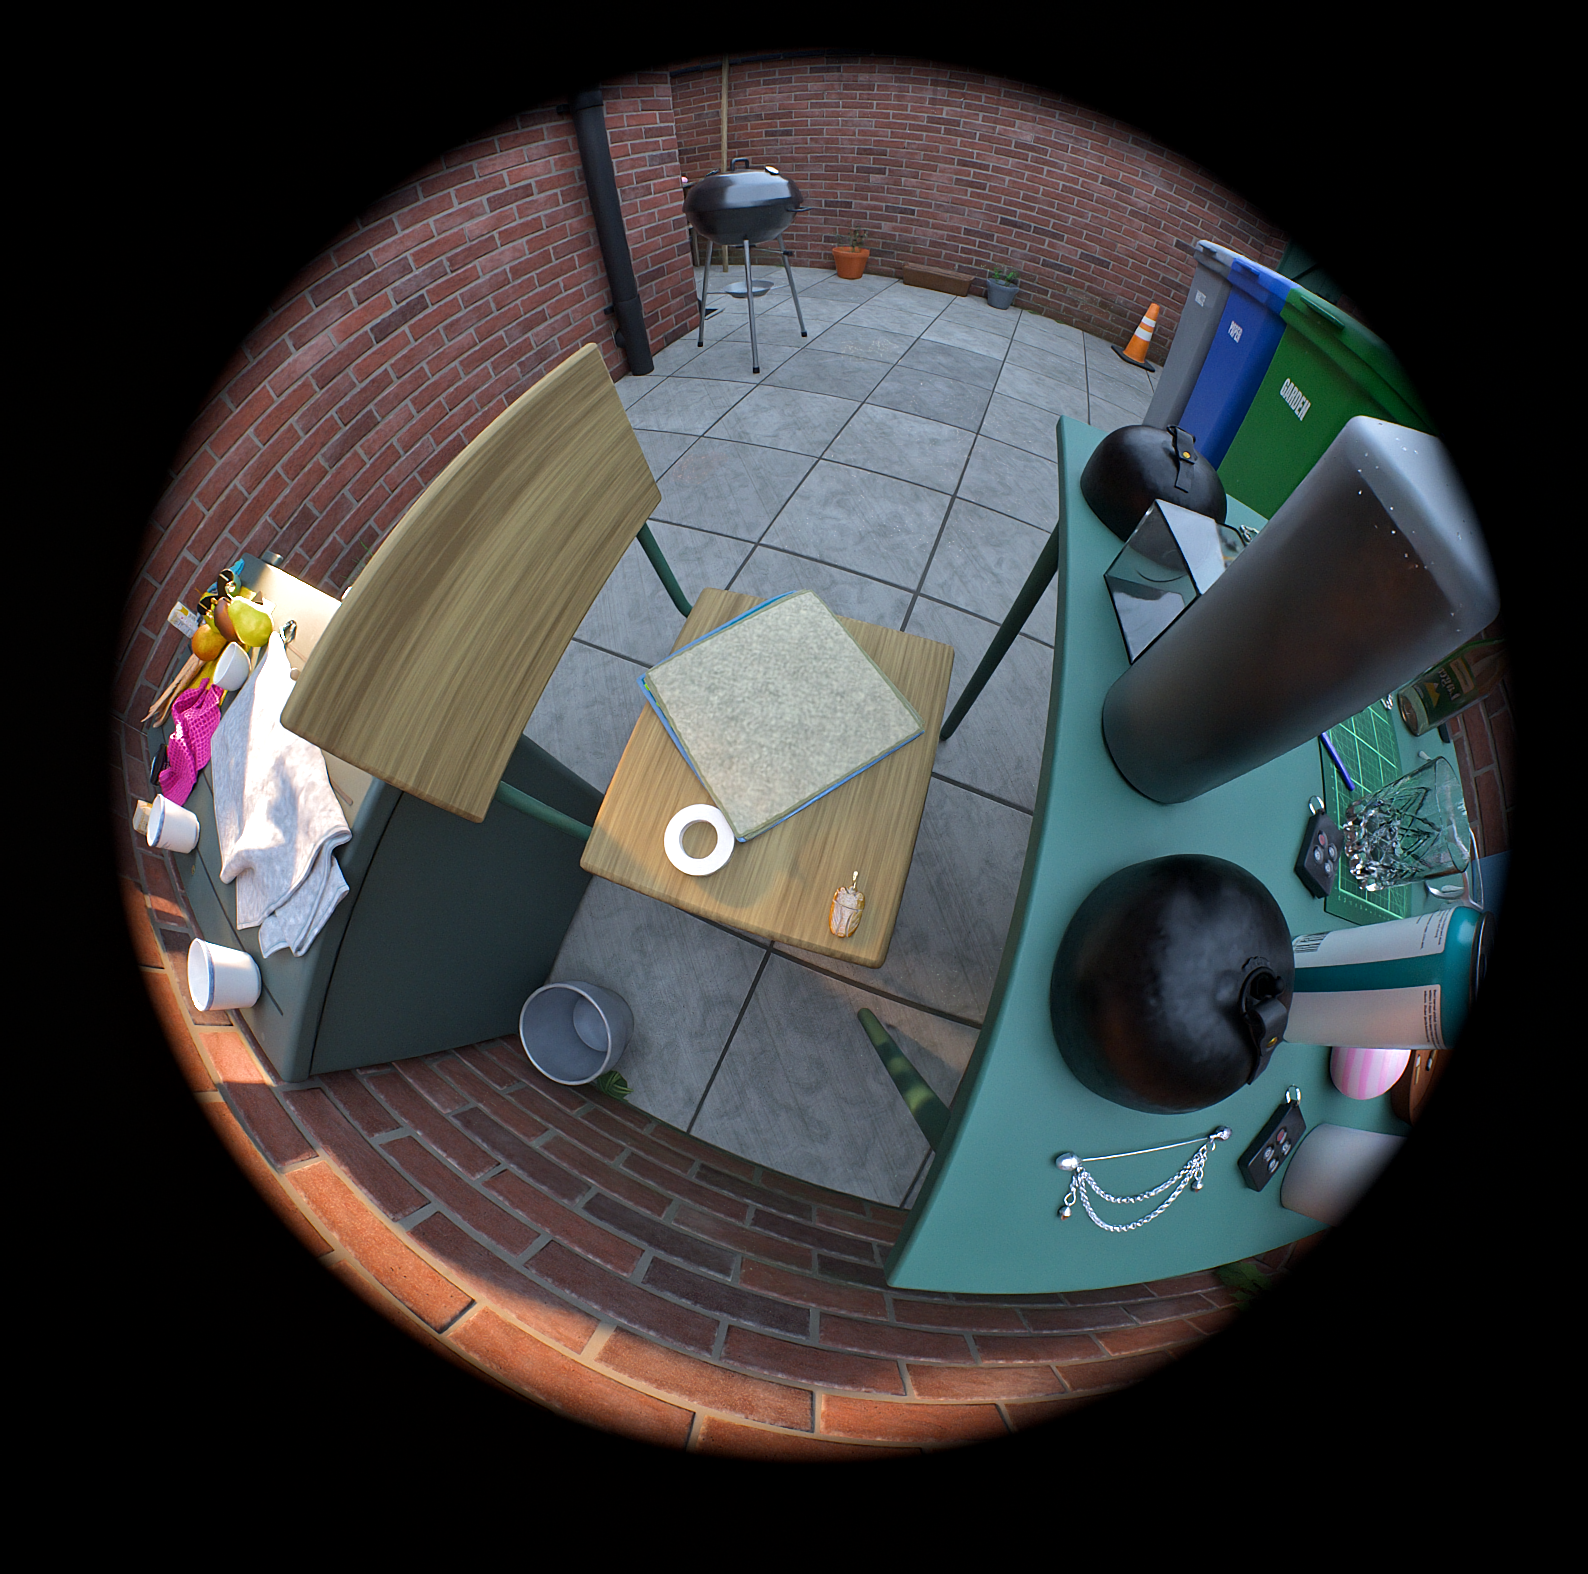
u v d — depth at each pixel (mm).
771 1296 348
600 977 838
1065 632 268
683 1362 199
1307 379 403
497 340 1020
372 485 910
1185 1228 131
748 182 878
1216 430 840
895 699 540
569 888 812
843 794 510
